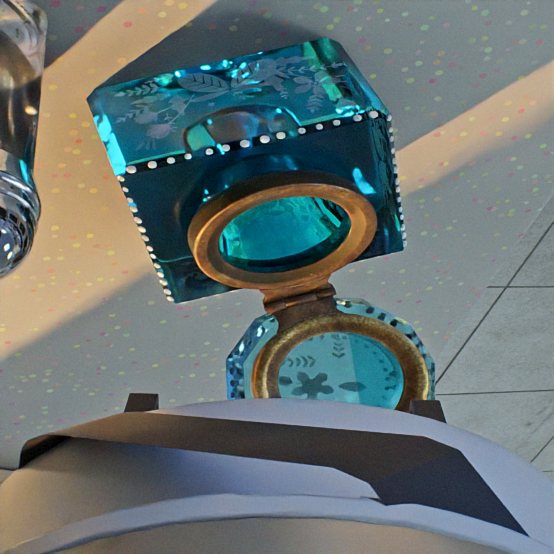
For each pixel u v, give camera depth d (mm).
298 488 130
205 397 405
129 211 323
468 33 300
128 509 107
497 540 105
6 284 335
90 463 144
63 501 136
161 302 358
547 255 1889
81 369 376
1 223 208
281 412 150
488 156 340
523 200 359
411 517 105
